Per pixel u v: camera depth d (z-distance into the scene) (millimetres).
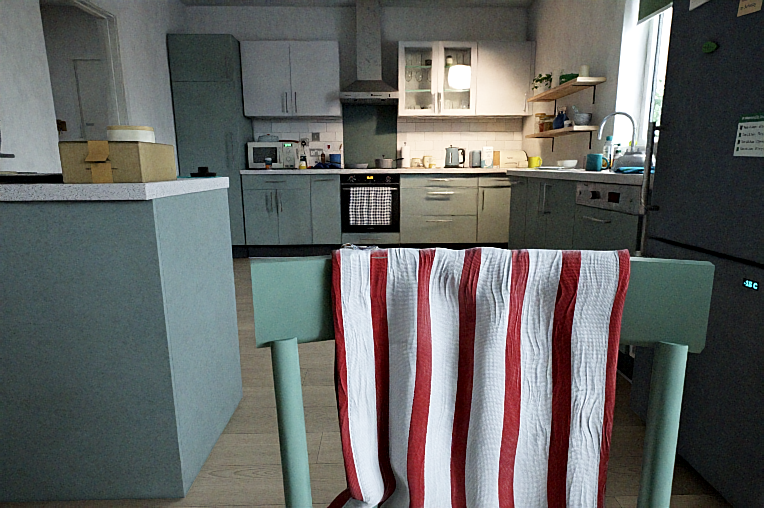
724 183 1247
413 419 410
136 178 1158
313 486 1386
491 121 5084
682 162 1417
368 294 417
